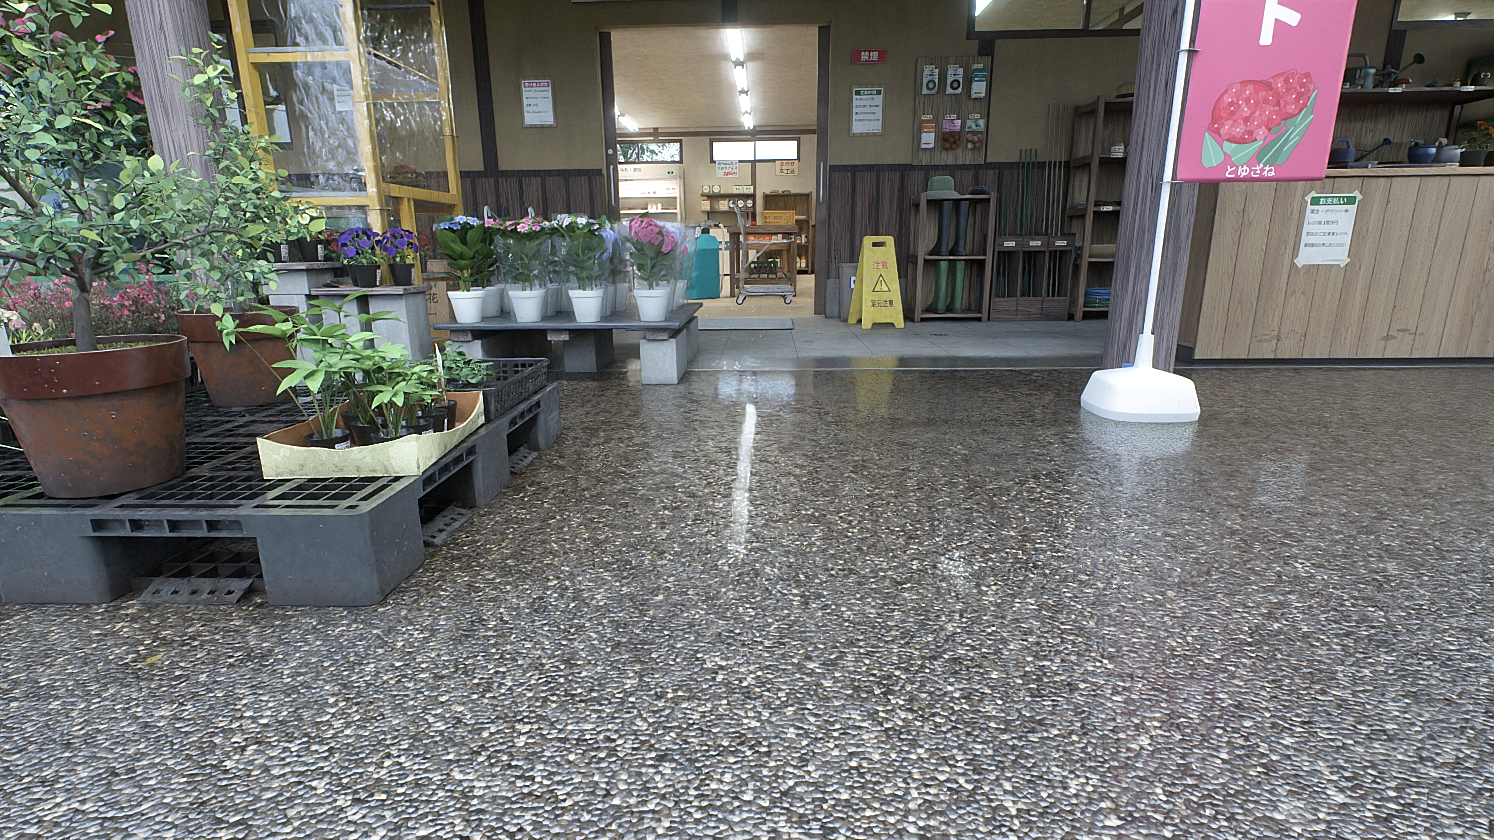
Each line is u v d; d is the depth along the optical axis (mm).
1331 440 2049
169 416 1276
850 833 704
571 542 1405
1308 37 2126
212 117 1933
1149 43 2486
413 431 1365
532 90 5243
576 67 5200
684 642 1046
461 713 892
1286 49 2136
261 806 747
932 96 5139
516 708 901
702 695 922
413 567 1283
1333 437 2080
